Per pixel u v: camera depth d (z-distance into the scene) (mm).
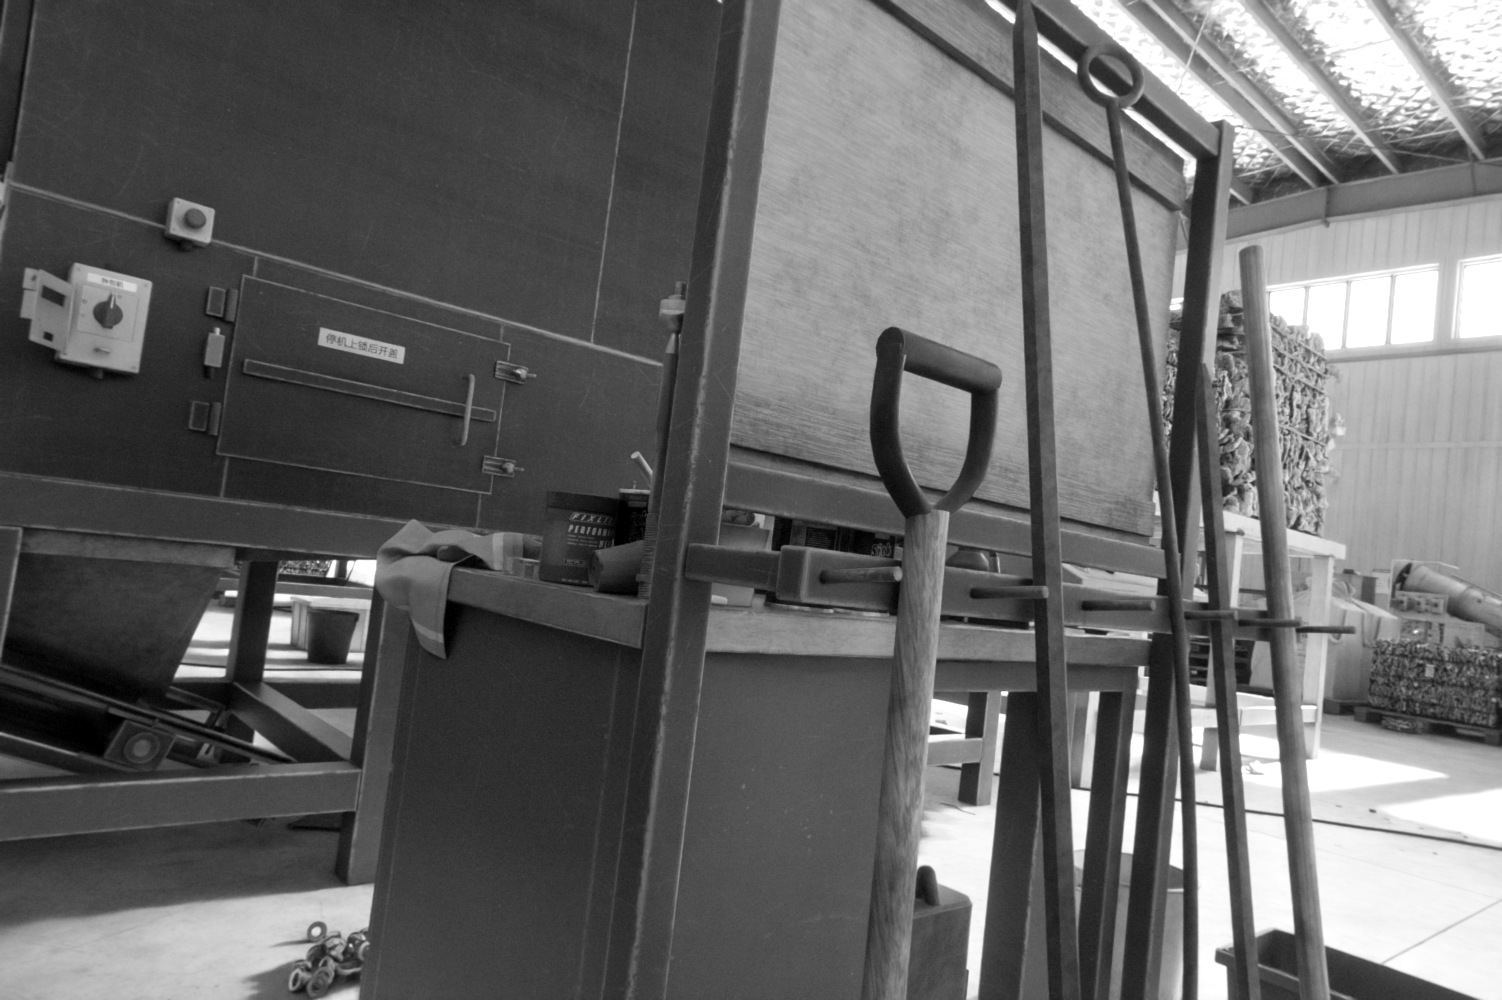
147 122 2028
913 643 737
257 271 2171
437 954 1086
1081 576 1669
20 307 1899
